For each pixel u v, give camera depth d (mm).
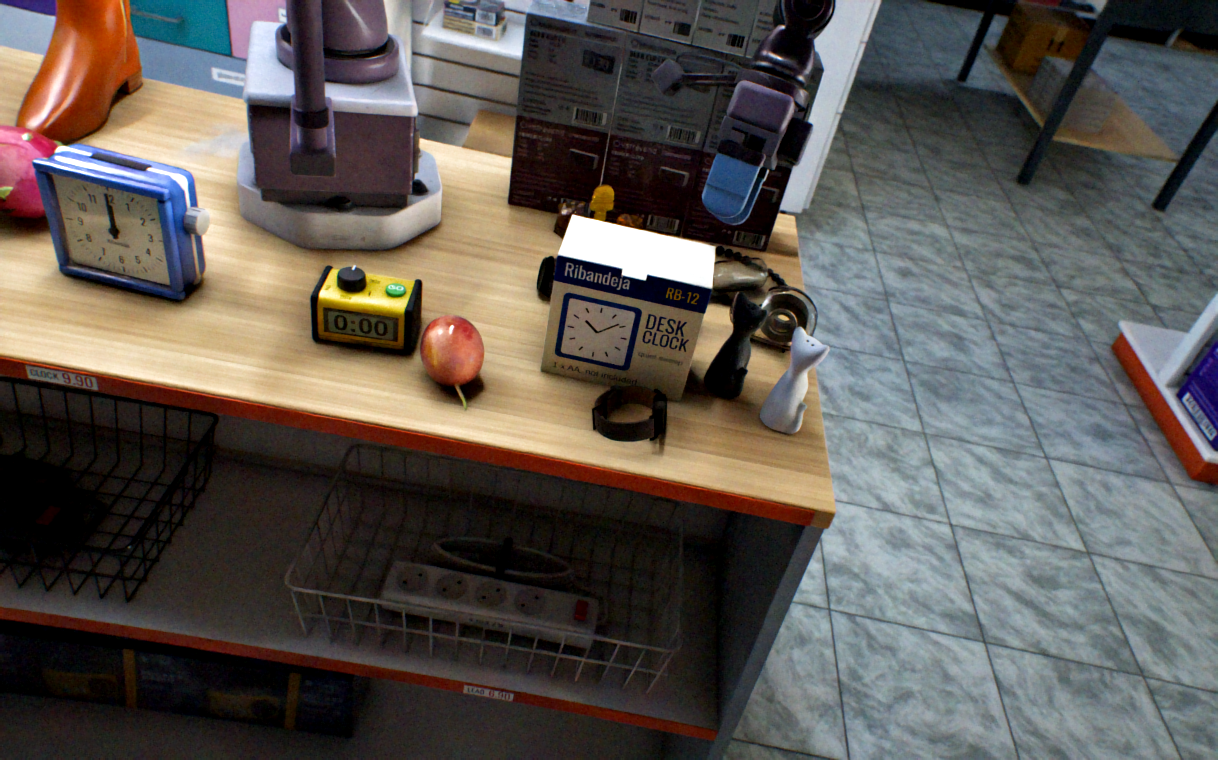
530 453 836
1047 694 1869
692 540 1304
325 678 1306
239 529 1197
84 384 830
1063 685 1894
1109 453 2555
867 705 1768
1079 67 3700
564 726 1469
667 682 1126
